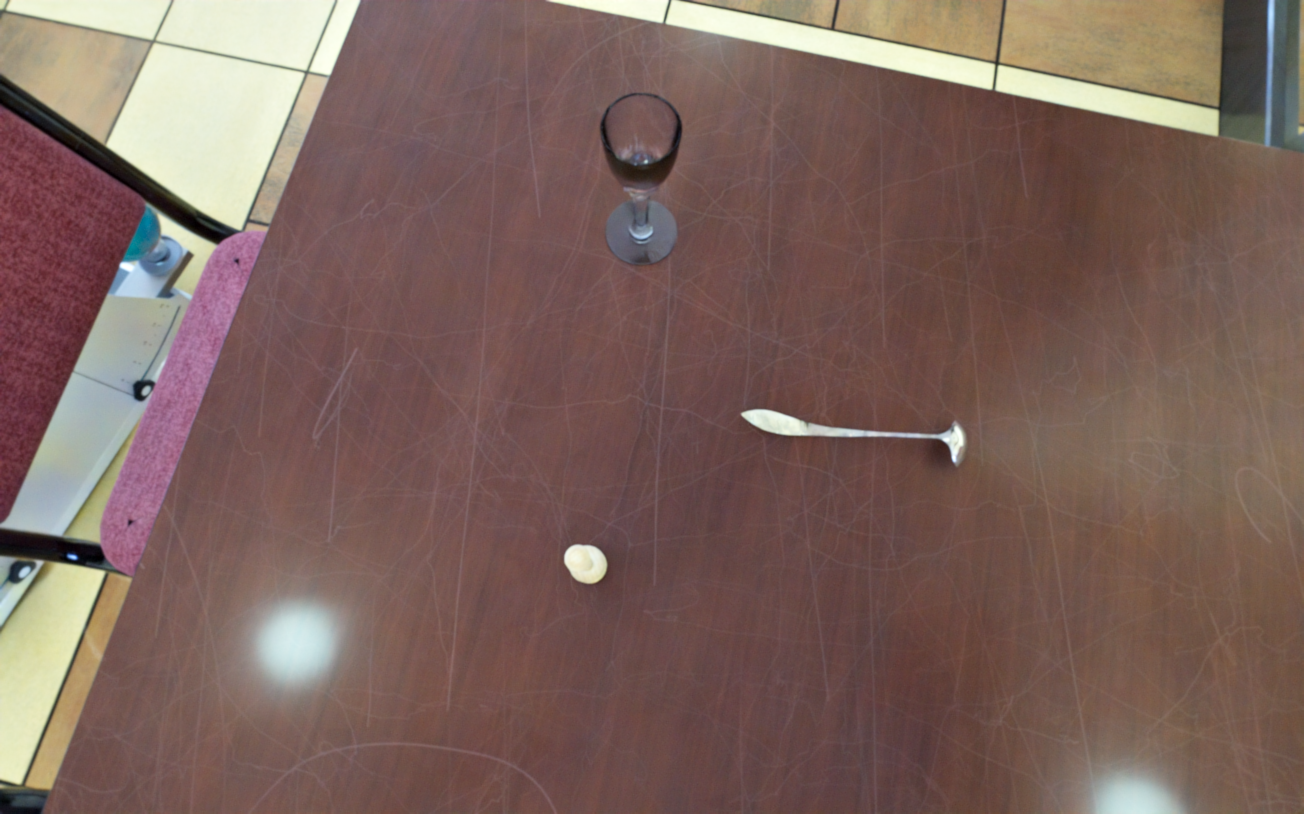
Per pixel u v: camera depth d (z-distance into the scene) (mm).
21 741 1152
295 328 524
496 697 464
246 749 457
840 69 574
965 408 508
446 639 472
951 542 486
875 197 547
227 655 470
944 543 485
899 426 505
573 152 557
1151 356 516
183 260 1254
